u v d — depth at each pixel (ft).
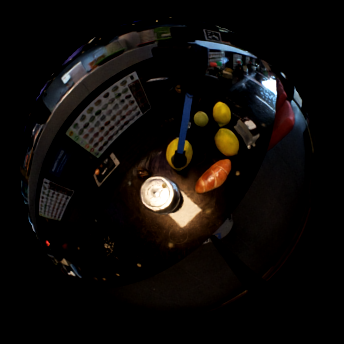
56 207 1.059
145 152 1.326
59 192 1.055
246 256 2.117
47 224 0.836
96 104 0.911
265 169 3.067
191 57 0.325
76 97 0.621
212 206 0.993
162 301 1.692
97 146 1.315
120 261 0.898
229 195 0.992
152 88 0.573
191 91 0.532
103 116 1.100
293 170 2.554
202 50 0.300
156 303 1.596
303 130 2.627
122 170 1.302
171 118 1.444
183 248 0.892
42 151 0.540
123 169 1.304
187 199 1.063
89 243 1.020
